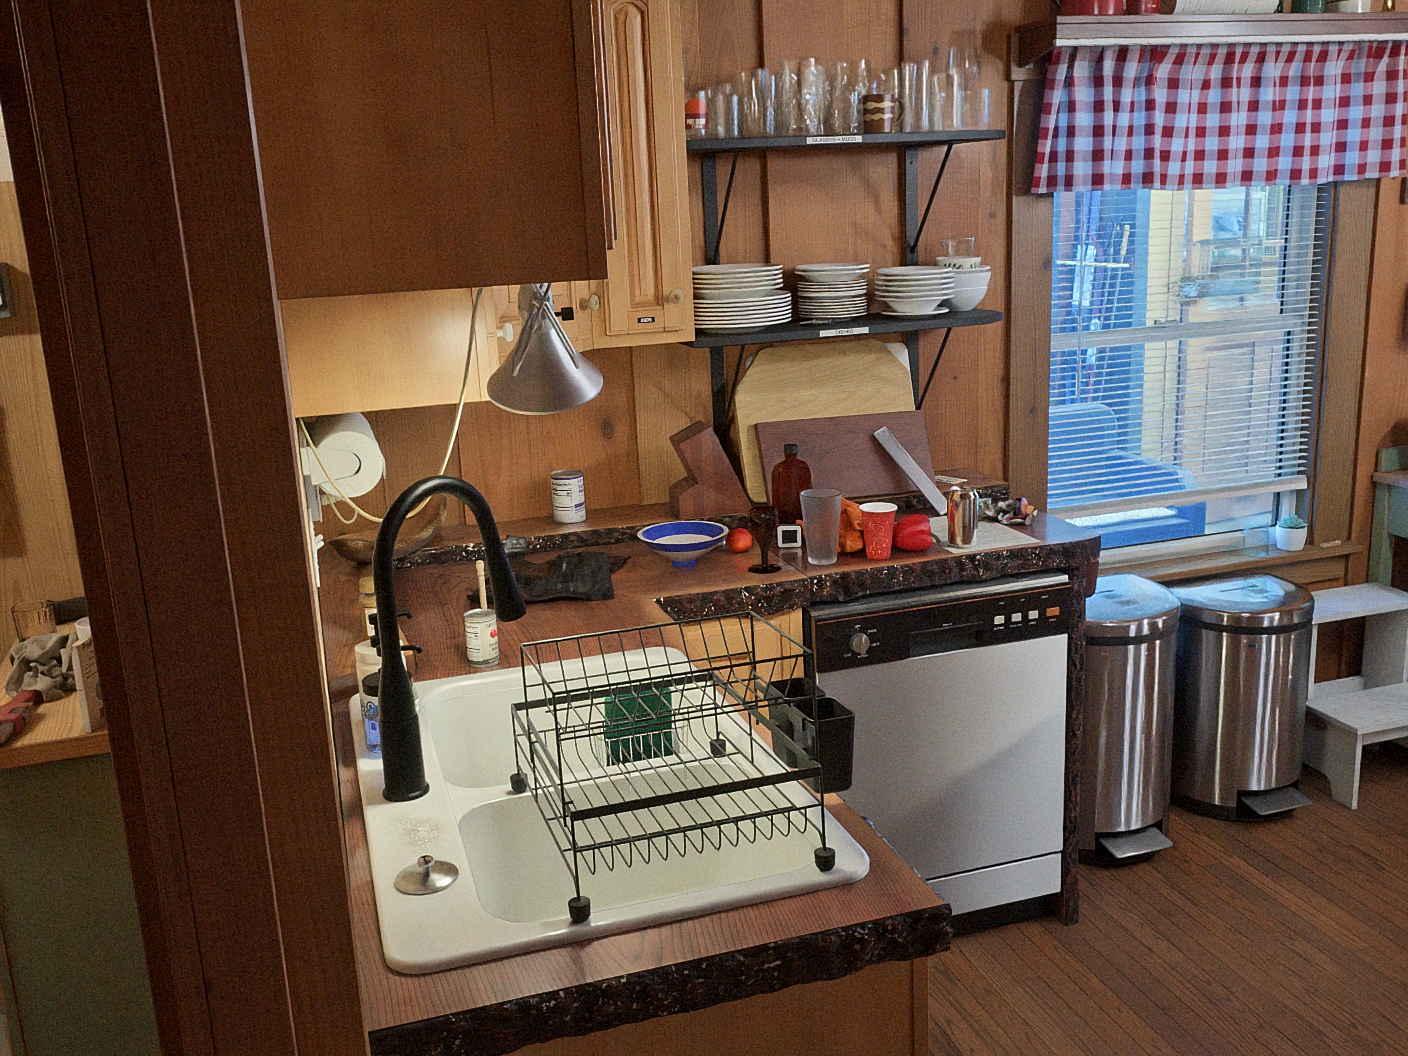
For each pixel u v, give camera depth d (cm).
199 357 97.8
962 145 321.9
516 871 178.0
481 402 299.8
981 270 314.6
